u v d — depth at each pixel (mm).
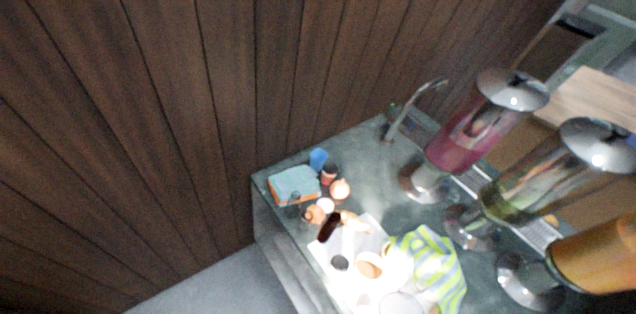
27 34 506
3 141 628
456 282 909
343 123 1328
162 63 671
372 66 1094
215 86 799
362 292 975
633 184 1240
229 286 1878
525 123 1440
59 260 1062
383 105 1386
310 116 1148
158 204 1099
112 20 554
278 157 1274
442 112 1874
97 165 808
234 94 857
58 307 1339
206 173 1098
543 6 1415
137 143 818
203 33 664
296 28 783
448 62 1375
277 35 770
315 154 1229
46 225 890
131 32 587
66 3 499
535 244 1042
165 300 1847
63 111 643
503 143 1573
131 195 980
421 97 1532
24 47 518
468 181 1200
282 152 1257
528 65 1864
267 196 1203
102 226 1033
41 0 480
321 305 1329
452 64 1413
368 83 1171
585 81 1496
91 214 954
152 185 994
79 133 704
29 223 849
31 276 1053
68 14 513
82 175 809
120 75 644
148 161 895
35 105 603
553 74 1775
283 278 1759
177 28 626
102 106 680
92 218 972
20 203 778
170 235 1337
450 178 1210
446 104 1797
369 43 982
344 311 948
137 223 1127
